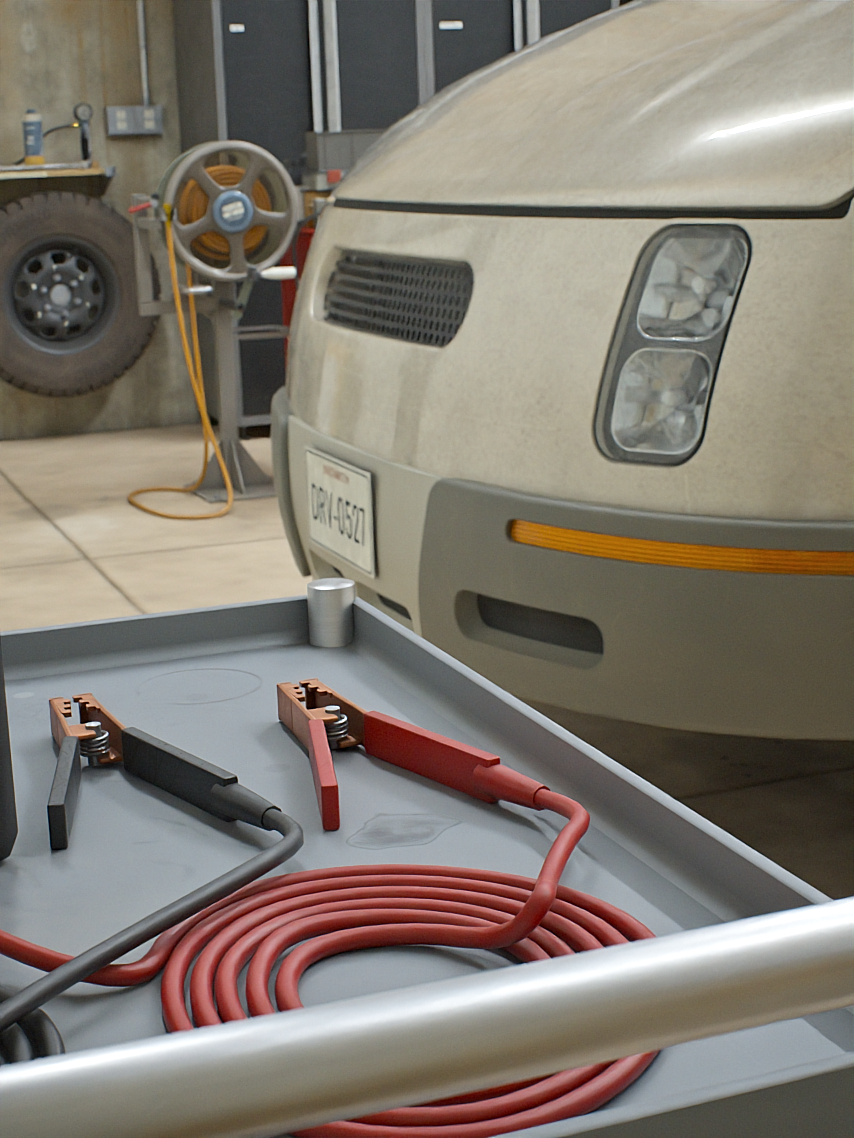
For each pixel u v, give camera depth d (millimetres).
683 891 618
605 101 2472
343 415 2789
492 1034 347
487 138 2678
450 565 2426
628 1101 483
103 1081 324
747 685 2160
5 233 6822
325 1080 335
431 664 841
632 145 2306
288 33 6739
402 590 2597
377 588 2688
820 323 2048
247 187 5630
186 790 717
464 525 2387
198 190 5591
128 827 695
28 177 7089
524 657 2348
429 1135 458
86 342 7041
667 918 597
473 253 2461
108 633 917
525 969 358
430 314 2944
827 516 2075
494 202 2465
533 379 2297
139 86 7173
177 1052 331
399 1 6863
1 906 625
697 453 2126
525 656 2346
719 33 2476
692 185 2168
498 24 7017
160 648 928
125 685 883
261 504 5726
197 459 6615
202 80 6848
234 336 5893
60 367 6995
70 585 4730
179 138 7267
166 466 6490
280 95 6772
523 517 2287
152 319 7087
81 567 4934
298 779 742
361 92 6879
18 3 6951
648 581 2166
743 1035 516
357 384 2734
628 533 2170
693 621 2149
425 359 2518
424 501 2498
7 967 577
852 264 2034
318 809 707
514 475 2330
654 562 2165
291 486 3070
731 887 599
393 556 2601
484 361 2384
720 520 2103
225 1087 329
